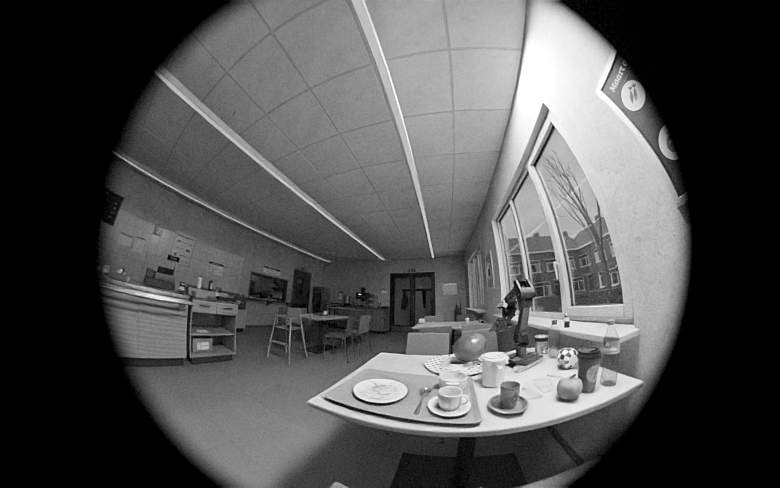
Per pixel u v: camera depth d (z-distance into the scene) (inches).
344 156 77.68
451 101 48.90
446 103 49.96
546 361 24.55
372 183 99.13
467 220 140.68
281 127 56.52
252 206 116.17
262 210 123.64
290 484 13.03
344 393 20.57
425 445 30.73
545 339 29.33
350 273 285.88
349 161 81.22
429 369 30.87
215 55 19.68
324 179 93.88
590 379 10.79
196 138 46.66
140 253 52.20
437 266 252.97
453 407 15.69
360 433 35.85
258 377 57.03
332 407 16.65
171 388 21.30
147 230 58.11
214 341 67.19
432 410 15.95
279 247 209.02
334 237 185.31
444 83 42.50
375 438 34.04
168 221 76.09
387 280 266.17
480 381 23.54
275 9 15.03
